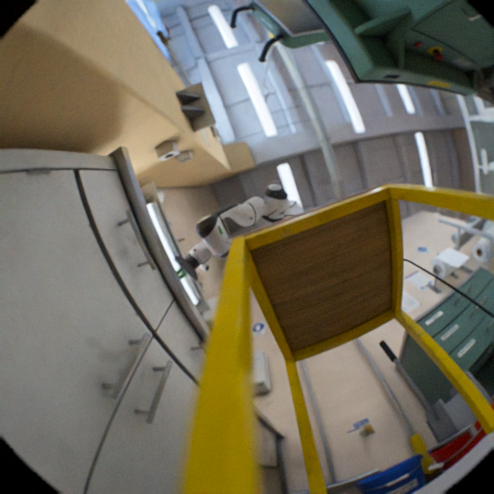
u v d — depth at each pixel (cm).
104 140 35.7
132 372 24.5
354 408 70.6
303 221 34.7
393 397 61.2
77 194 25.6
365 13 22.0
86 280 23.8
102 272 28.2
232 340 11.8
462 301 57.3
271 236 35.3
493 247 75.7
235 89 355.0
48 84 9.3
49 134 18.8
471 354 32.0
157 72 40.1
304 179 420.2
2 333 5.9
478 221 112.5
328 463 41.1
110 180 36.7
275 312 43.3
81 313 20.3
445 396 32.2
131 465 9.7
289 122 372.0
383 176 418.2
